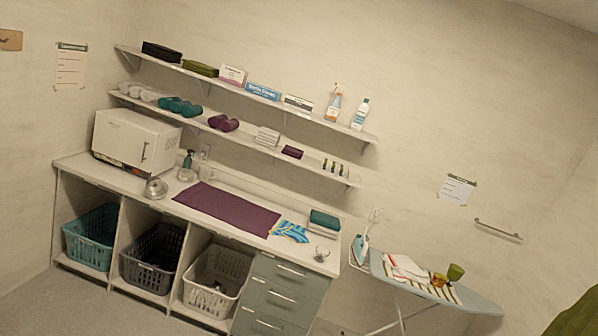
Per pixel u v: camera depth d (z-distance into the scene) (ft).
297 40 7.004
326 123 6.581
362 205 7.872
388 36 6.709
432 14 6.468
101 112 6.648
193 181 7.690
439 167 7.328
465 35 6.486
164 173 7.554
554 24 6.191
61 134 6.392
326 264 6.318
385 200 7.747
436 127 7.087
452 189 7.418
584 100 6.487
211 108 7.742
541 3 5.762
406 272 6.990
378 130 7.297
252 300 6.707
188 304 7.248
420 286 6.878
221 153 8.040
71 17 5.628
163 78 7.707
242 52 7.254
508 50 6.444
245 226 6.569
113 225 8.743
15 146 5.501
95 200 8.073
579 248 6.074
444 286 7.239
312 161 7.369
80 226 7.866
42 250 7.042
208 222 6.265
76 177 6.564
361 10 6.644
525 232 7.455
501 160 7.077
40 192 6.407
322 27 6.852
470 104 6.845
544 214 7.270
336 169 7.007
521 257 7.507
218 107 7.709
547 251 6.813
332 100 6.847
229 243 8.674
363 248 6.978
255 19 7.009
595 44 6.178
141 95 7.112
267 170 7.984
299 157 7.083
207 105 7.736
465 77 6.710
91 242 7.016
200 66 6.755
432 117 7.040
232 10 7.026
